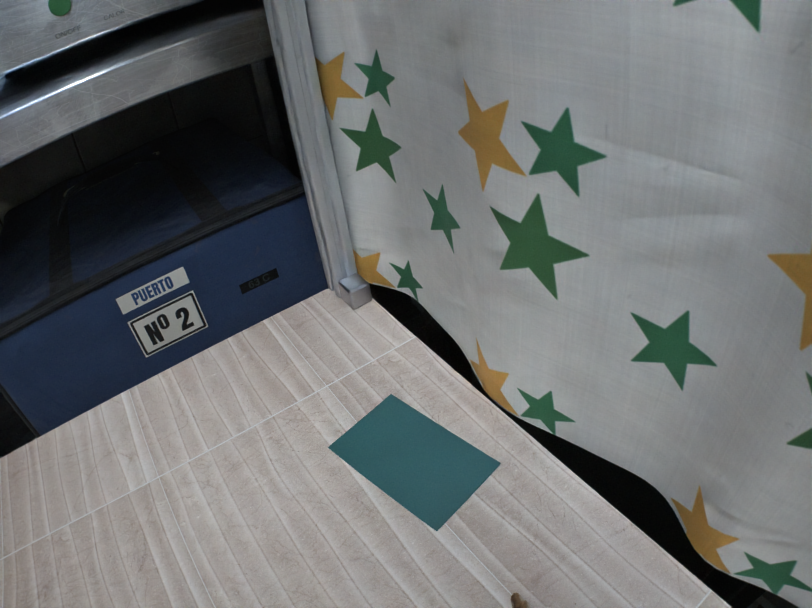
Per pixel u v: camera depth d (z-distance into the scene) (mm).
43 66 613
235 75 970
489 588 231
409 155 320
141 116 905
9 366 485
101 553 260
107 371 565
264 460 308
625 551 233
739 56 128
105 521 278
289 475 298
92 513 283
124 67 364
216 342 637
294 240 633
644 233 190
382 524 267
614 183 188
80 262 567
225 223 574
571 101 181
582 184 198
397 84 294
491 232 252
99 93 362
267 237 610
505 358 291
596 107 175
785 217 138
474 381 810
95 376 558
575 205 206
